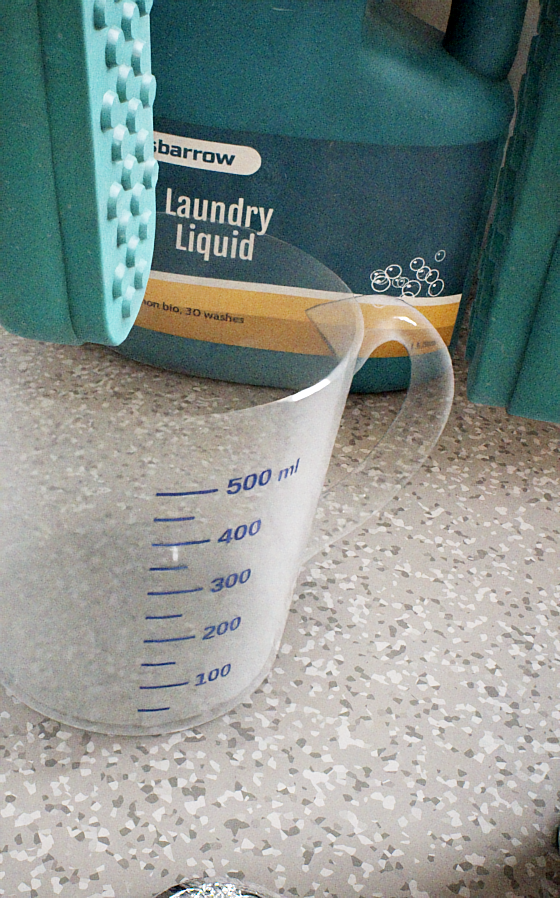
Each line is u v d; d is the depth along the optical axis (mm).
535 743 304
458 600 348
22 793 281
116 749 294
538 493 394
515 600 349
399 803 286
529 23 454
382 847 275
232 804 282
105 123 88
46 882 262
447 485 395
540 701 316
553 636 337
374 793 288
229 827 277
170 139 387
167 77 376
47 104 86
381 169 381
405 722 307
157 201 401
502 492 393
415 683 319
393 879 268
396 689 317
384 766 295
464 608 345
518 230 83
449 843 277
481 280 95
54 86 84
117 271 100
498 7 376
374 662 324
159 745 296
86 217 92
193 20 363
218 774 290
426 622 339
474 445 415
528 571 360
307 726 304
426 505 385
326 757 296
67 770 288
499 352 91
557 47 73
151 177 104
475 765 297
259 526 259
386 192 386
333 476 395
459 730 306
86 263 96
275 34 360
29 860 266
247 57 365
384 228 394
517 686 320
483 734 305
